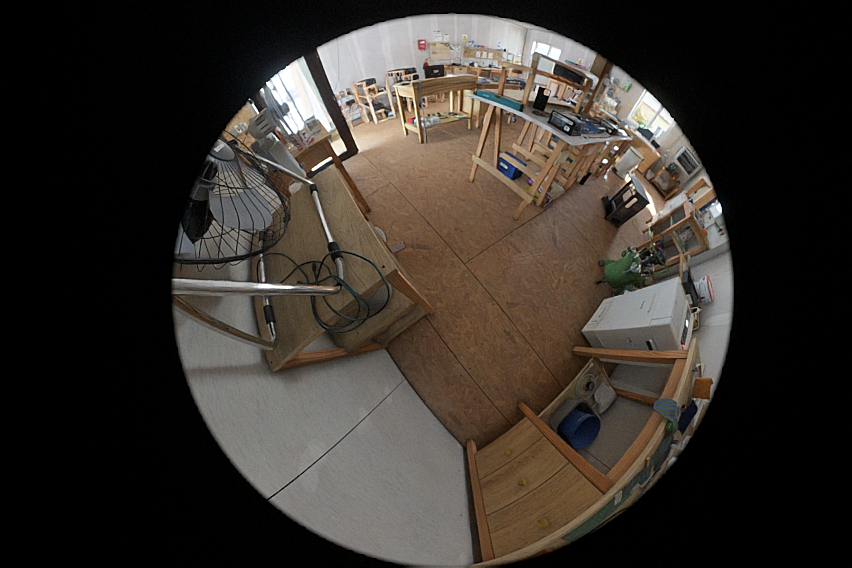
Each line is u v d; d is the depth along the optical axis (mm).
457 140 1650
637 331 530
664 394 229
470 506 355
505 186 1399
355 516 115
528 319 1066
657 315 437
